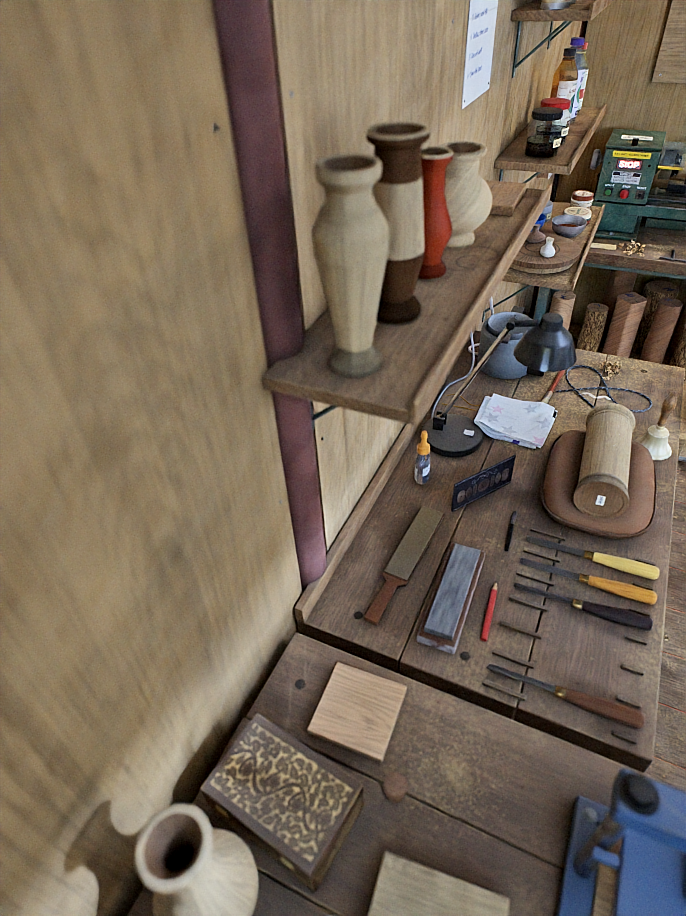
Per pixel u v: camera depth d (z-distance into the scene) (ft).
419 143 2.229
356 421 3.652
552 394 5.096
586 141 5.484
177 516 2.168
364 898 2.456
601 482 3.649
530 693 3.140
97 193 1.493
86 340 1.580
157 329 1.819
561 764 2.809
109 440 1.752
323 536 3.497
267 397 2.555
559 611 3.502
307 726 2.998
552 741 2.889
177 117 1.674
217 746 2.999
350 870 2.531
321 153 2.449
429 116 3.468
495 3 4.043
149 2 1.490
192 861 1.890
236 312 2.181
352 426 3.610
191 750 2.747
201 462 2.221
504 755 2.851
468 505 4.171
